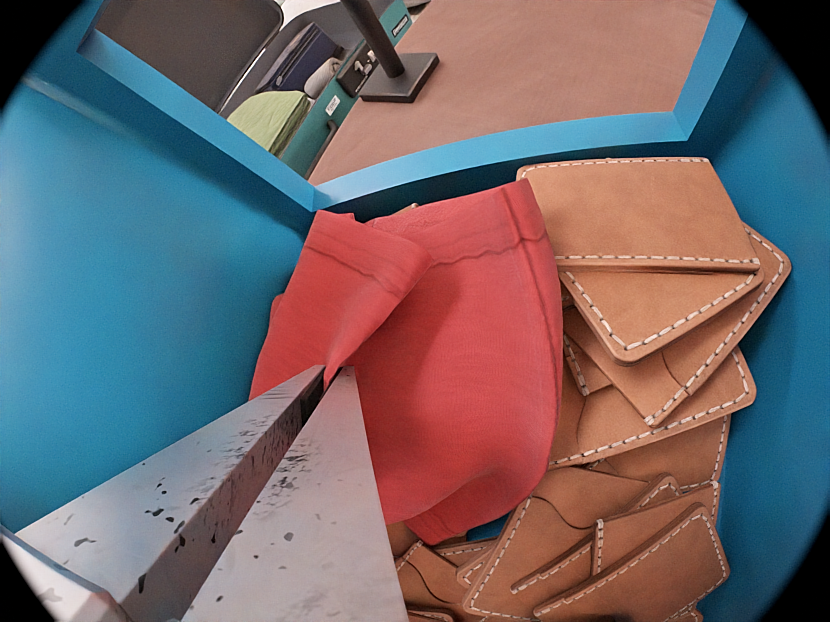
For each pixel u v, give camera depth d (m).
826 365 0.051
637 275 0.087
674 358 0.082
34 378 0.058
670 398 0.080
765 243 0.072
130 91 0.070
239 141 0.123
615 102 0.157
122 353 0.089
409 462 0.117
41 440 0.056
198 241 0.125
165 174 0.106
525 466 0.110
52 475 0.057
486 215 0.102
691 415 0.083
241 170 0.130
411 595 0.149
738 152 0.082
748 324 0.070
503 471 0.122
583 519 0.110
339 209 0.177
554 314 0.086
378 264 0.118
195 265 0.124
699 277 0.075
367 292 0.113
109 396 0.082
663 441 0.104
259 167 0.136
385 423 0.131
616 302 0.086
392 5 0.358
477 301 0.111
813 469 0.051
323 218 0.136
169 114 0.086
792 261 0.065
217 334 0.133
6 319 0.051
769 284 0.068
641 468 0.110
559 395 0.089
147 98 0.076
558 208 0.111
